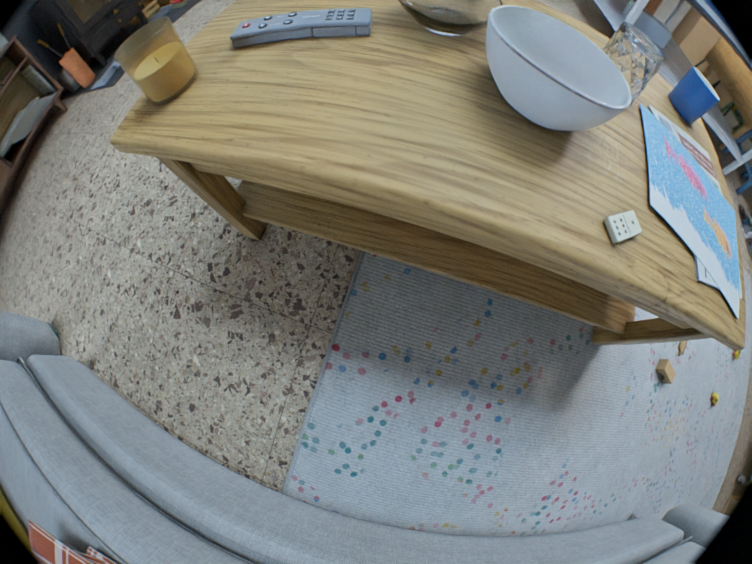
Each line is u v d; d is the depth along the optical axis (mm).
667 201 190
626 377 524
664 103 245
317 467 511
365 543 291
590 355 547
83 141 789
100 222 673
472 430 523
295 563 225
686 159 208
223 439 529
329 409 542
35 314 600
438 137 208
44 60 623
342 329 581
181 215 661
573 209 193
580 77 197
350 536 301
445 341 570
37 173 788
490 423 524
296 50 242
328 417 538
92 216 681
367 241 496
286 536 263
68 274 634
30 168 814
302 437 528
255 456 521
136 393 549
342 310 588
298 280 613
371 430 530
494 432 519
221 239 640
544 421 517
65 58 646
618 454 470
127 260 636
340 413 540
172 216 662
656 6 918
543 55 209
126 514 166
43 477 117
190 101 230
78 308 605
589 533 290
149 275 624
